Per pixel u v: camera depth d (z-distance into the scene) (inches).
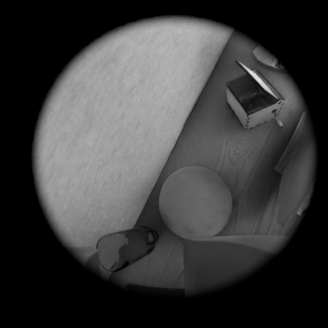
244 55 9.33
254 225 5.96
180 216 5.09
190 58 7.40
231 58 9.75
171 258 7.01
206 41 8.06
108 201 6.16
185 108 9.03
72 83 3.29
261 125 7.29
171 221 5.38
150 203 8.67
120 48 3.99
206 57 8.84
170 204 5.41
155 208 8.41
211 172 6.17
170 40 5.61
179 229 5.26
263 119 6.88
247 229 6.03
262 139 7.04
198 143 8.61
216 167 7.65
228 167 7.37
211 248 2.02
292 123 6.55
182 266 6.63
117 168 5.96
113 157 5.57
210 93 9.47
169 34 5.39
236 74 9.07
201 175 5.72
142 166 7.41
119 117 5.12
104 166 5.33
